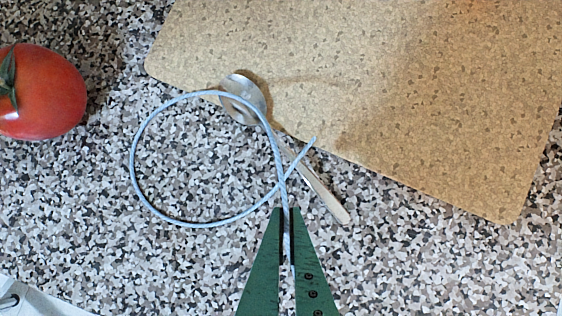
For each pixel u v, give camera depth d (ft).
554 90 0.810
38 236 0.870
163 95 0.899
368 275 0.791
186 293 0.818
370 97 0.844
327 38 0.876
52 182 0.888
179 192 0.857
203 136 0.873
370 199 0.816
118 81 0.916
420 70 0.844
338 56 0.867
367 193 0.819
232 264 0.820
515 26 0.841
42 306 3.754
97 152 0.890
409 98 0.836
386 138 0.826
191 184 0.857
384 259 0.793
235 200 0.842
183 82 0.890
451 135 0.814
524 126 0.804
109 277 0.839
